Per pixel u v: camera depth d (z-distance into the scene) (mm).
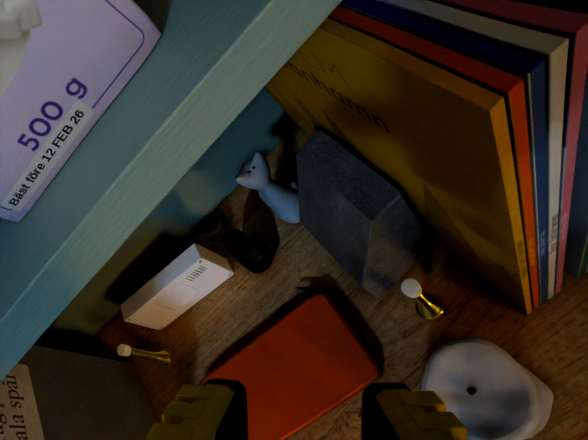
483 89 110
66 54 132
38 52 128
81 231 139
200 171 538
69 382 470
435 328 359
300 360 411
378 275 366
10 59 126
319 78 230
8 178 150
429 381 291
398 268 376
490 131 117
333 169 341
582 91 121
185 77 127
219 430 107
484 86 112
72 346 661
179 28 140
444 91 119
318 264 459
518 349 314
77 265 148
